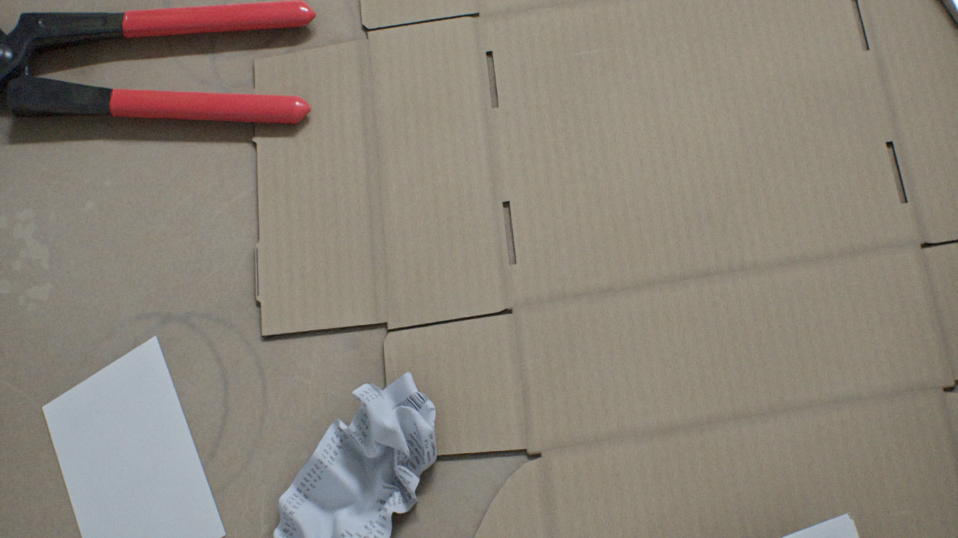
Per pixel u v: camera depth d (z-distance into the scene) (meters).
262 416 0.676
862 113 0.728
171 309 0.702
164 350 0.692
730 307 0.685
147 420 0.677
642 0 0.764
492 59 0.756
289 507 0.643
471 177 0.722
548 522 0.645
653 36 0.754
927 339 0.674
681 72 0.743
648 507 0.645
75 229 0.723
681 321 0.683
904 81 0.735
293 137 0.737
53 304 0.706
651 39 0.753
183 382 0.685
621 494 0.648
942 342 0.673
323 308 0.695
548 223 0.709
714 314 0.684
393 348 0.684
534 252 0.703
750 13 0.757
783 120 0.728
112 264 0.714
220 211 0.724
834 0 0.758
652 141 0.726
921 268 0.690
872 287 0.687
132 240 0.719
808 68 0.741
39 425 0.679
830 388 0.666
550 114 0.736
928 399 0.661
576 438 0.661
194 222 0.722
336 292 0.698
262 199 0.722
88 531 0.655
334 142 0.735
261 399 0.679
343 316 0.693
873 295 0.685
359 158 0.730
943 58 0.740
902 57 0.741
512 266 0.700
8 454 0.673
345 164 0.729
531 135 0.731
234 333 0.695
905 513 0.639
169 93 0.737
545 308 0.690
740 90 0.737
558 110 0.737
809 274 0.691
